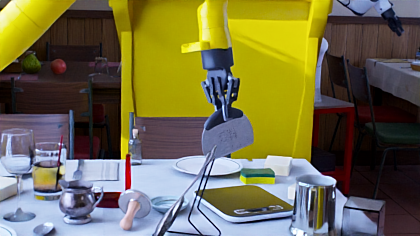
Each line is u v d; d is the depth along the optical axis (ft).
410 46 16.593
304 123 9.566
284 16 9.344
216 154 5.819
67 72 12.876
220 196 5.890
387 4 14.612
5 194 5.848
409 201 14.411
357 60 16.496
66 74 12.638
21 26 4.974
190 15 9.384
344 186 14.515
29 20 4.976
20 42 5.019
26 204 5.737
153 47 9.490
